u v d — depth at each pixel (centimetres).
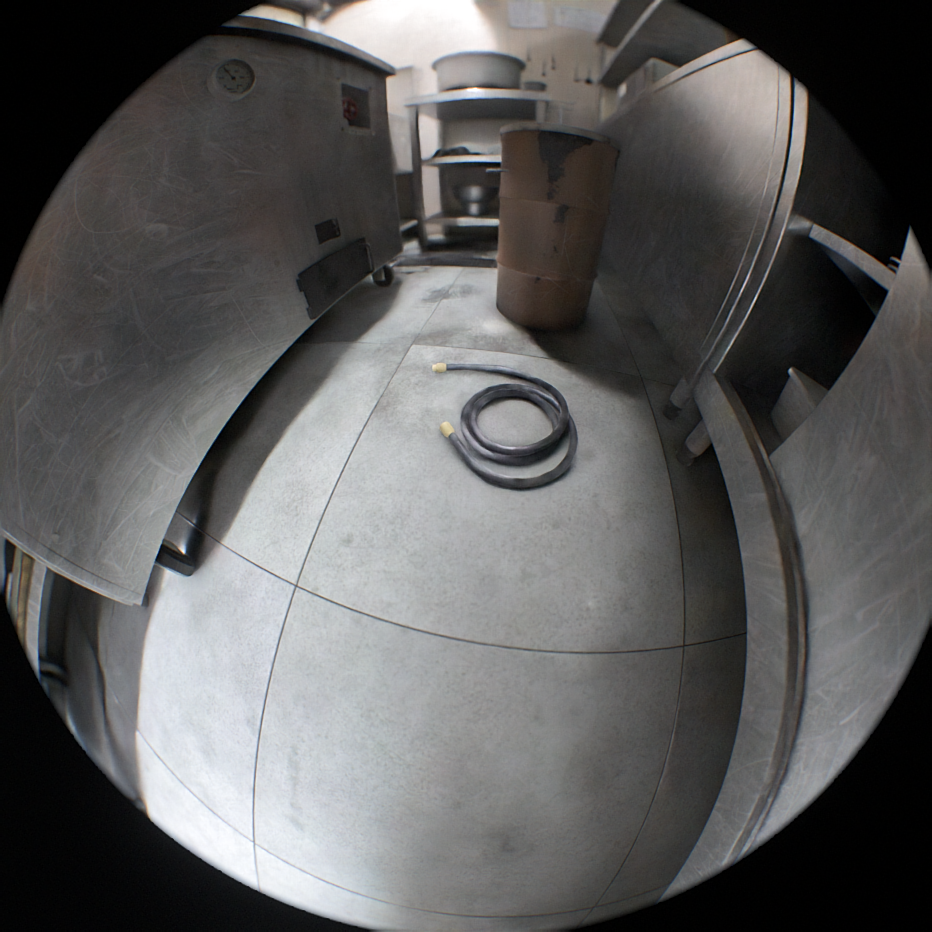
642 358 65.4
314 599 32.1
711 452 46.5
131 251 9.5
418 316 76.4
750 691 11.1
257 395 58.3
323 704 22.9
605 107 59.2
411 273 102.1
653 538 36.9
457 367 58.6
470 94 50.2
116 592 12.1
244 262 30.5
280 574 33.7
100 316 8.8
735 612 27.0
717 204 21.7
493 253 120.3
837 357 17.0
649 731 19.0
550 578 34.6
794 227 9.6
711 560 33.3
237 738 15.2
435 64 39.4
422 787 16.4
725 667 21.8
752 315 22.6
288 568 34.4
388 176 60.4
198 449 31.0
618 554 36.0
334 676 25.7
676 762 14.0
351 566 35.5
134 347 15.9
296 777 13.9
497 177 115.5
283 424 51.8
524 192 43.4
